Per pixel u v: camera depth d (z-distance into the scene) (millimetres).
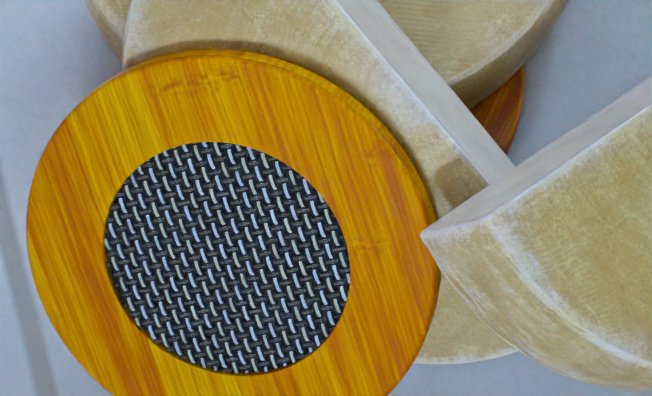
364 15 370
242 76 359
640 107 365
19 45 442
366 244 368
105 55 441
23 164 431
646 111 361
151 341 391
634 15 441
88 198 380
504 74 409
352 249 369
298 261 375
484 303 352
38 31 444
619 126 356
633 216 354
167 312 388
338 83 366
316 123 359
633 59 436
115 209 381
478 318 383
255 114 362
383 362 379
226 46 367
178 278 384
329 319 379
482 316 358
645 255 354
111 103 369
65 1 447
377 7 383
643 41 438
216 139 366
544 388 406
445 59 398
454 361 388
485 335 384
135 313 390
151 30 369
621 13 441
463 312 383
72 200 381
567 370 360
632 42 438
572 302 342
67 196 381
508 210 337
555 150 368
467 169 369
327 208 368
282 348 385
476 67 397
